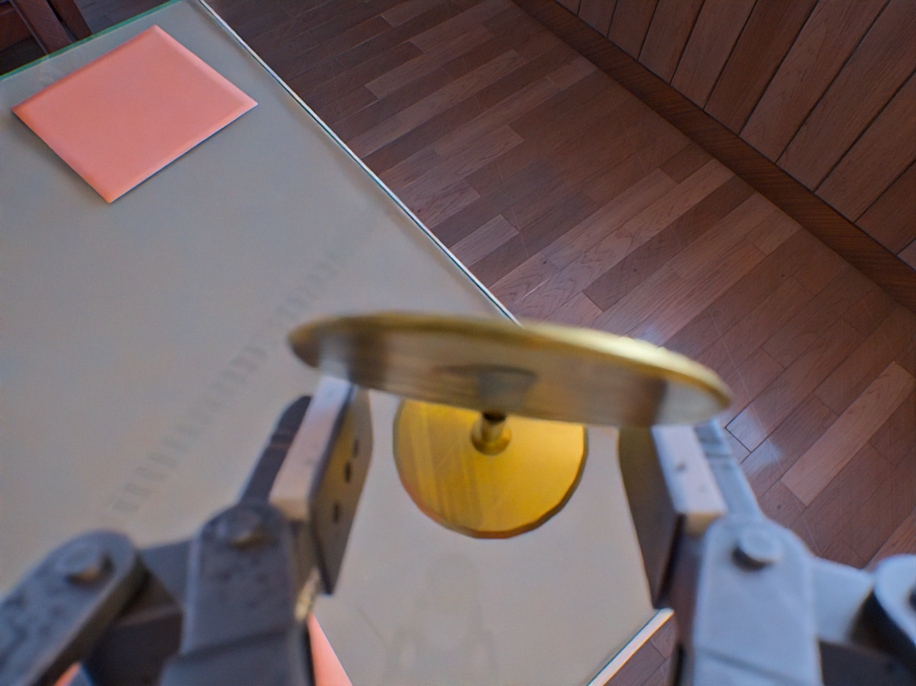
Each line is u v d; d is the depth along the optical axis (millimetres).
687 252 1427
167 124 557
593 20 1610
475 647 383
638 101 1639
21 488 417
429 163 1523
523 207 1471
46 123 554
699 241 1442
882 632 68
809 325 1350
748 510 87
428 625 387
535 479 169
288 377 459
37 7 720
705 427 103
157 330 473
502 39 1733
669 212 1477
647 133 1589
